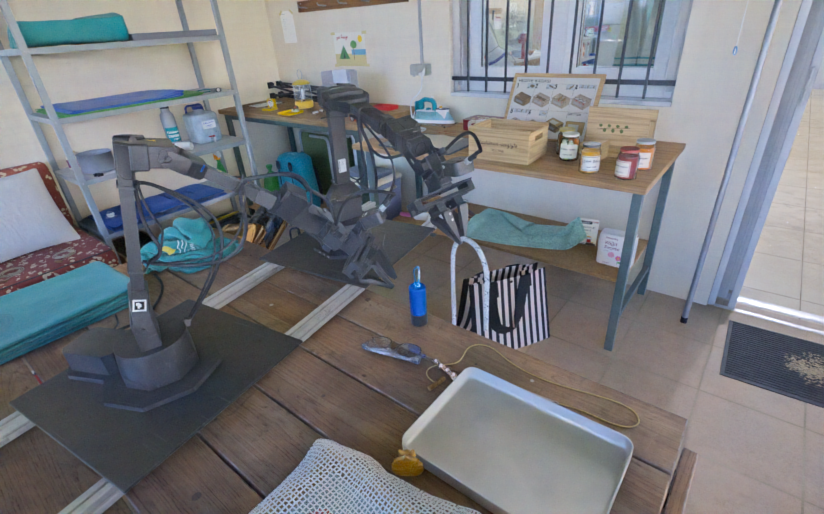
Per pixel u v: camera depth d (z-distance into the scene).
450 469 0.671
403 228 1.387
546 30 2.286
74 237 2.387
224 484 0.675
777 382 1.747
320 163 3.455
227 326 0.978
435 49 2.590
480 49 2.556
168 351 0.795
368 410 0.788
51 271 2.104
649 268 2.263
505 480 0.650
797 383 1.741
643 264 2.273
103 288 1.164
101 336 0.882
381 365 0.890
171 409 0.769
